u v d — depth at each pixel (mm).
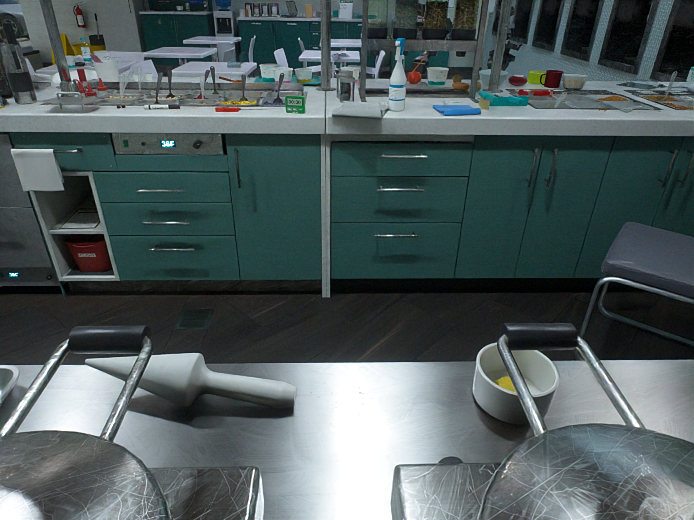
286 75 2444
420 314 2217
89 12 8267
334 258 2229
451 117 1900
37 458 286
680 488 266
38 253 2166
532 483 279
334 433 513
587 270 2302
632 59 3941
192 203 2068
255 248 2185
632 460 287
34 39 8450
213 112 1913
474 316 2210
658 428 525
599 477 275
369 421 528
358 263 2246
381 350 1992
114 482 276
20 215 2072
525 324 414
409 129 1915
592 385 581
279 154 1971
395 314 2215
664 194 2115
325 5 2185
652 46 3490
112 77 2408
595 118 1919
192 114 1878
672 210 2155
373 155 1990
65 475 275
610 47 4060
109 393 559
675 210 2156
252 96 2302
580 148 2000
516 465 294
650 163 2042
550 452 299
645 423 531
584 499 262
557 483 276
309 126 1898
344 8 7941
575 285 2427
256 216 2106
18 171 1934
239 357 1942
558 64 4913
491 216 2144
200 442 500
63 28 8377
